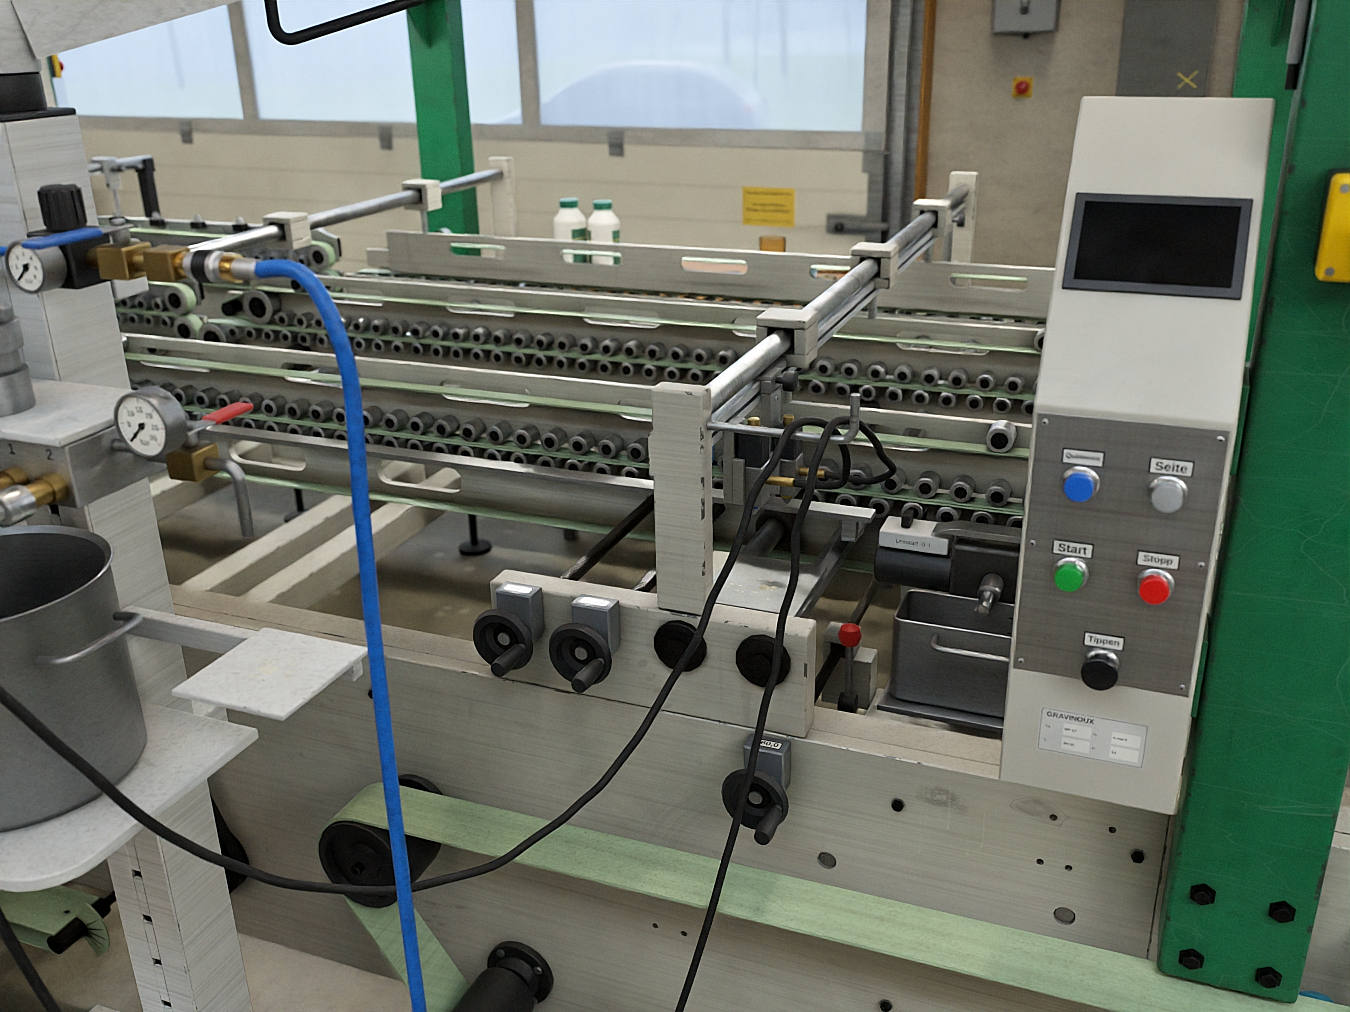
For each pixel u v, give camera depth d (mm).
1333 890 1227
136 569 1197
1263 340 996
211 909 1362
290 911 1858
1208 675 1114
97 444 970
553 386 1815
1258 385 1009
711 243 4613
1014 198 4339
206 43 5134
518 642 1433
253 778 1779
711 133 4461
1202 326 955
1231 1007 1215
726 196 4526
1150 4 3706
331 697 1659
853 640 1565
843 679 1702
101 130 5492
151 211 3692
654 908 1578
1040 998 1406
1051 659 1052
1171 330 962
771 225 4500
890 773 1372
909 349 2111
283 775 1752
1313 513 1029
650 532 1834
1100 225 998
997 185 4344
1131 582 1002
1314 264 942
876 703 1699
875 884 1434
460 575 3524
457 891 1704
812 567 1543
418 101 3302
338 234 5218
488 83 4728
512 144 4769
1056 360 983
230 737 1133
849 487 1671
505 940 1704
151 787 1063
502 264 2920
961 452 1620
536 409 1841
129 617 1025
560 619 1466
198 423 1010
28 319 1068
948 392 2082
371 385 1901
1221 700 1116
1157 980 1250
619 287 2828
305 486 2034
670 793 1500
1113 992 1237
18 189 1024
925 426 1625
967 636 1483
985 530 1540
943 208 2472
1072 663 1047
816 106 4300
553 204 4797
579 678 1331
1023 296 2499
